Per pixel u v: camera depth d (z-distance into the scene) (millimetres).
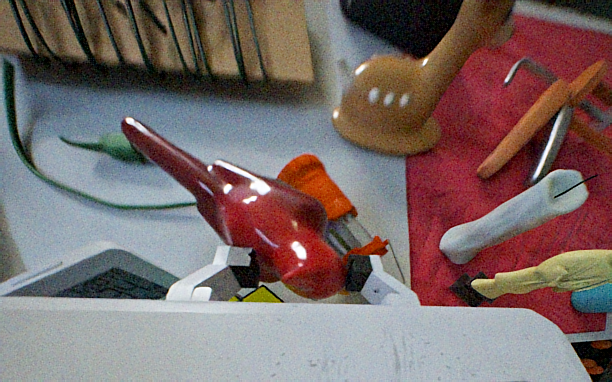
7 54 177
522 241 286
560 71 262
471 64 243
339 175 235
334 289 93
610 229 308
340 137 230
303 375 52
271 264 94
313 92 220
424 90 186
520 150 267
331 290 93
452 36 157
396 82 181
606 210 303
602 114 247
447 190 258
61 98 187
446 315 69
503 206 189
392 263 260
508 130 261
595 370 1211
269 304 62
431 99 192
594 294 283
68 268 130
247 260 81
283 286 241
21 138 186
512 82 254
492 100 253
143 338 51
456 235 242
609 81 276
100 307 54
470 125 252
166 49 175
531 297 301
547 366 64
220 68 183
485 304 289
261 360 53
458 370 59
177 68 178
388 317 65
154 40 173
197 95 203
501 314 73
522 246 287
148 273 167
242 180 87
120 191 203
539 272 179
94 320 52
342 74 181
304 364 54
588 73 224
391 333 62
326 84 221
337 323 61
